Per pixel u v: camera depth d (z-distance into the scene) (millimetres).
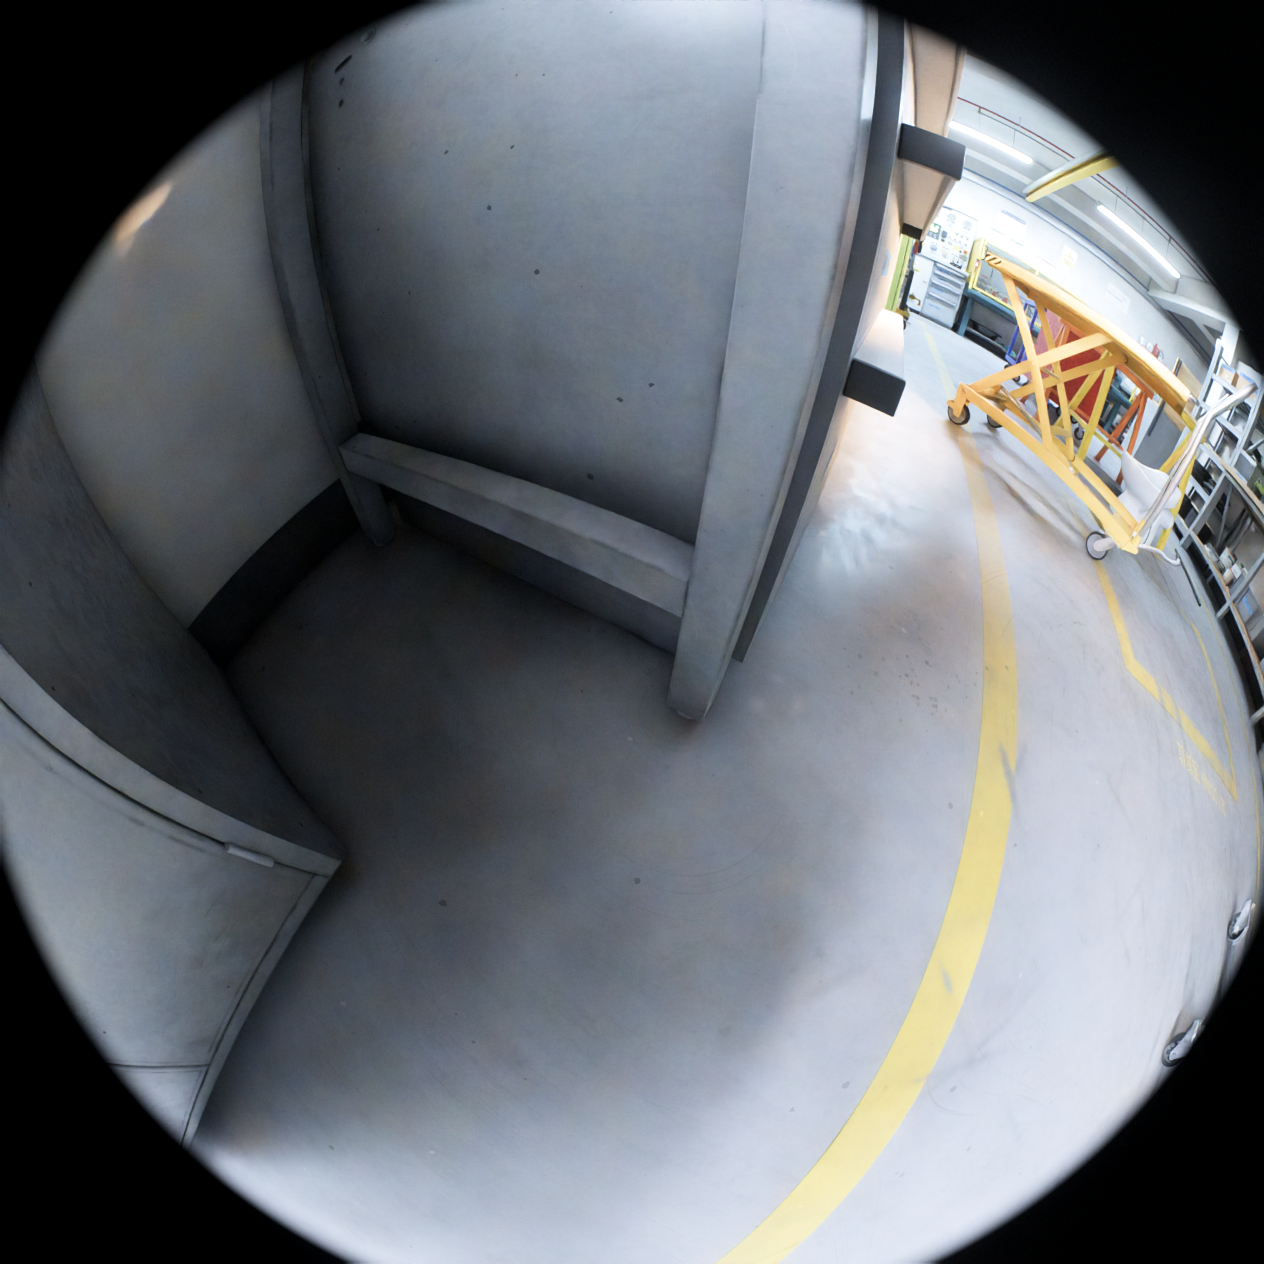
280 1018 203
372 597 513
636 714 440
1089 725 434
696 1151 185
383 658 461
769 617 518
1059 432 764
